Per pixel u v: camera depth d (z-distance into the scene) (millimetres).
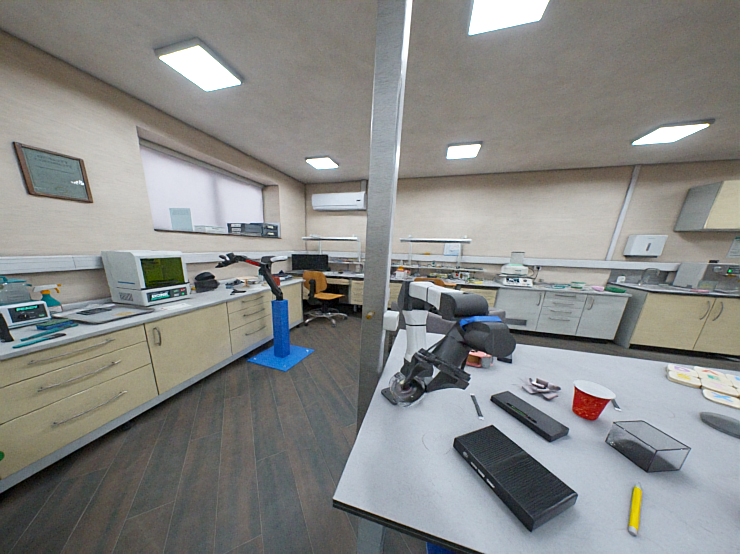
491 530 364
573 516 386
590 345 2602
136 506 910
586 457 498
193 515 885
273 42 1140
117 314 1314
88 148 1427
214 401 1523
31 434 939
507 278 2814
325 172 3147
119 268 1457
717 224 2294
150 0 956
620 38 1071
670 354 2422
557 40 1089
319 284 2848
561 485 408
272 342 2462
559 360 938
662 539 358
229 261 1976
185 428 1297
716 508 404
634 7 934
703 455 510
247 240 2740
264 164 2858
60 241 1363
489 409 640
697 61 1187
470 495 415
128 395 1242
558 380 793
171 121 1839
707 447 532
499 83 1380
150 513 888
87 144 1421
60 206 1348
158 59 1266
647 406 669
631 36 1060
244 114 1783
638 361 948
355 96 1535
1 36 1112
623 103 1535
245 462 1105
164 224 2086
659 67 1231
